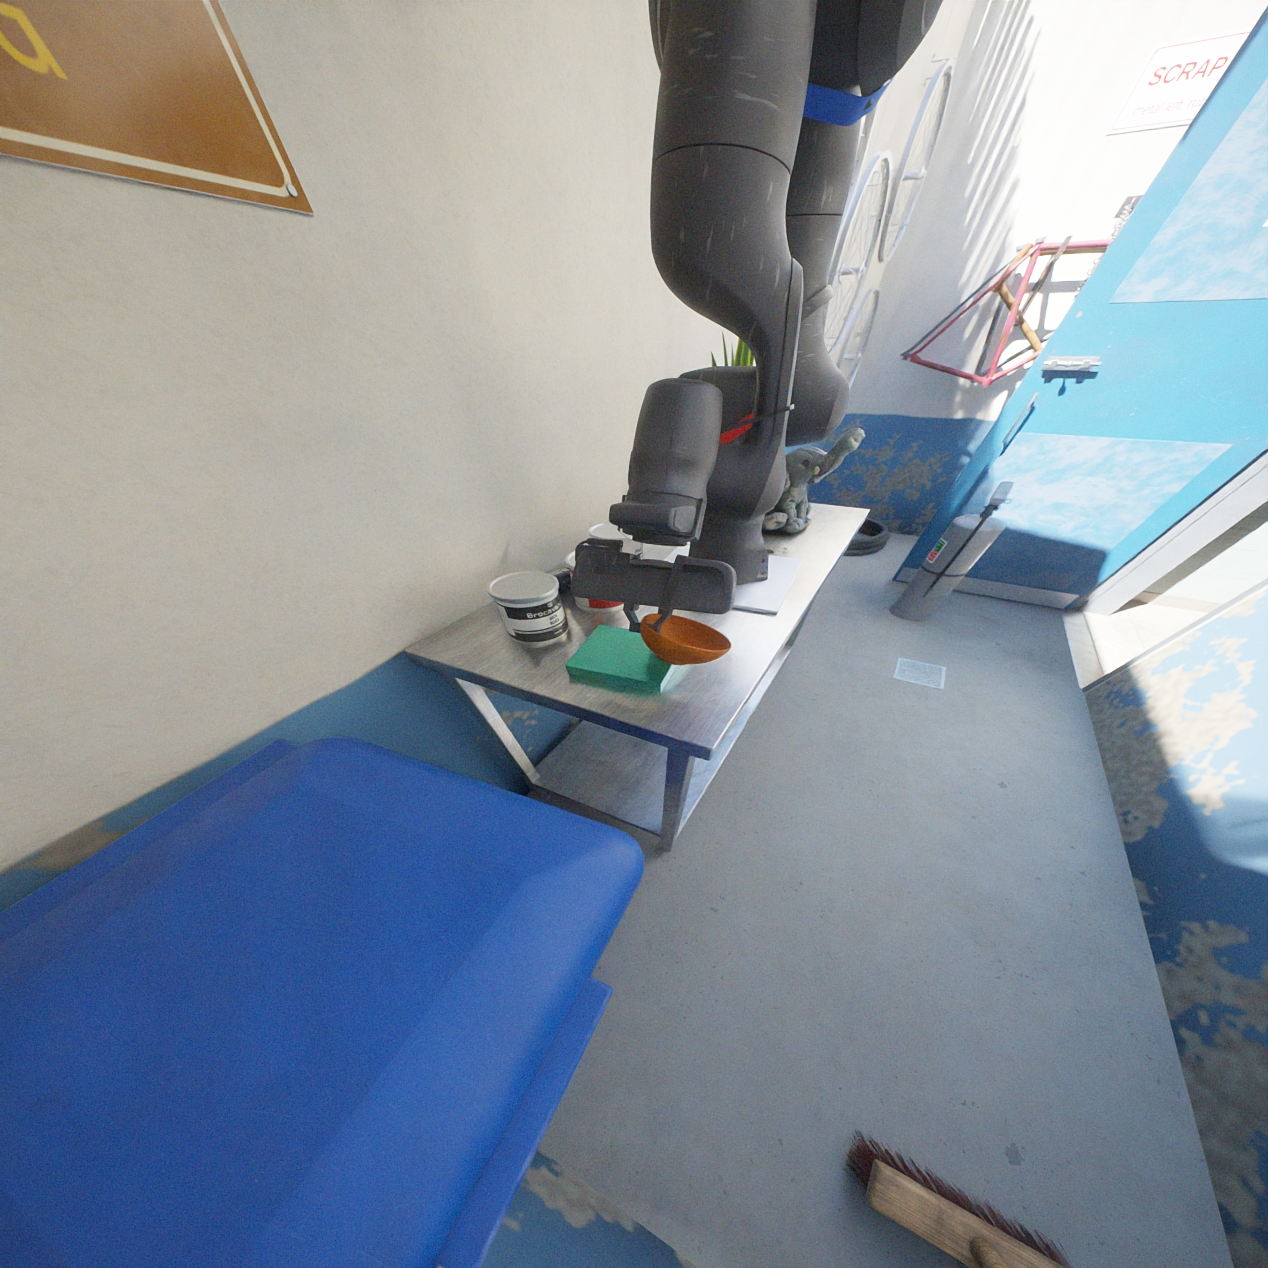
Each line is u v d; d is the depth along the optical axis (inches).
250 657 19.66
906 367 90.20
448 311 19.99
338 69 13.88
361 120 14.83
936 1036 34.39
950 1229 24.69
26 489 12.56
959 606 87.45
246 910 13.49
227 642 18.62
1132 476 65.12
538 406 26.95
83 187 11.18
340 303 16.60
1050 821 49.20
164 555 15.68
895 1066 33.03
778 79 10.42
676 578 17.71
